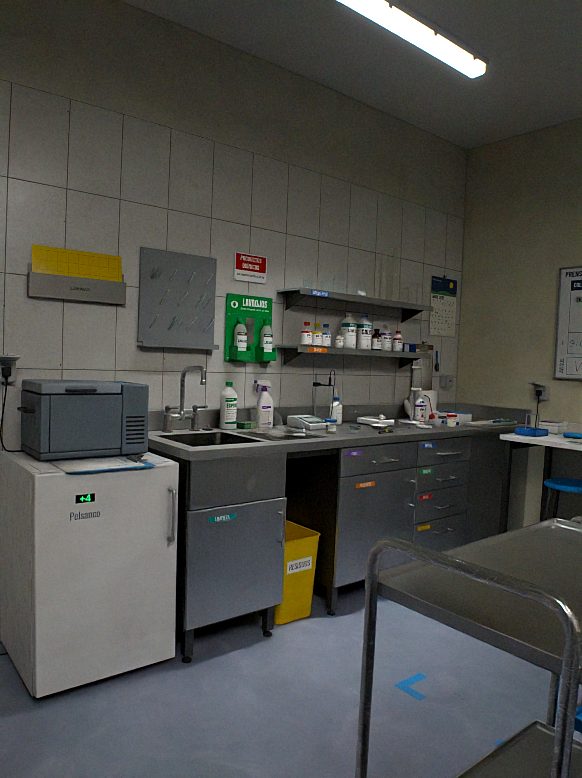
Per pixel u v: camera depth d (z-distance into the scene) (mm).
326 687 2213
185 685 2187
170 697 2102
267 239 3170
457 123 3783
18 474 2098
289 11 2614
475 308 4208
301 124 3262
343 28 2737
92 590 2073
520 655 895
